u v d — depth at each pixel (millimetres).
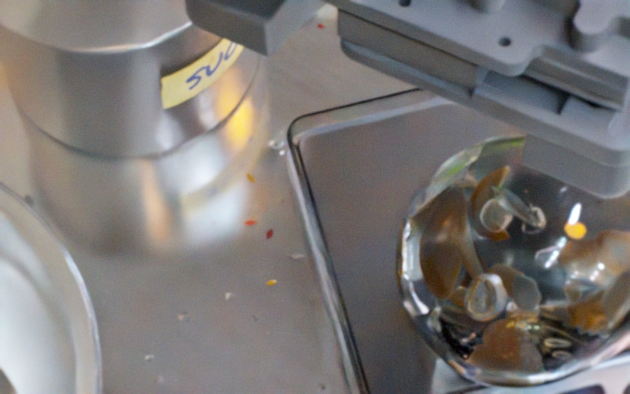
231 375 564
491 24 327
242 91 603
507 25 326
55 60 547
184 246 584
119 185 595
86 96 563
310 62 614
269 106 607
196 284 578
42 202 593
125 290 578
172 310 574
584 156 332
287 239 585
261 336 570
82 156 600
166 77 557
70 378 530
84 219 589
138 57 543
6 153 601
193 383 563
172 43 543
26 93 583
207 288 577
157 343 569
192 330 571
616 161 327
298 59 615
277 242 584
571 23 327
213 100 587
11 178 597
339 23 339
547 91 335
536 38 325
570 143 329
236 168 597
